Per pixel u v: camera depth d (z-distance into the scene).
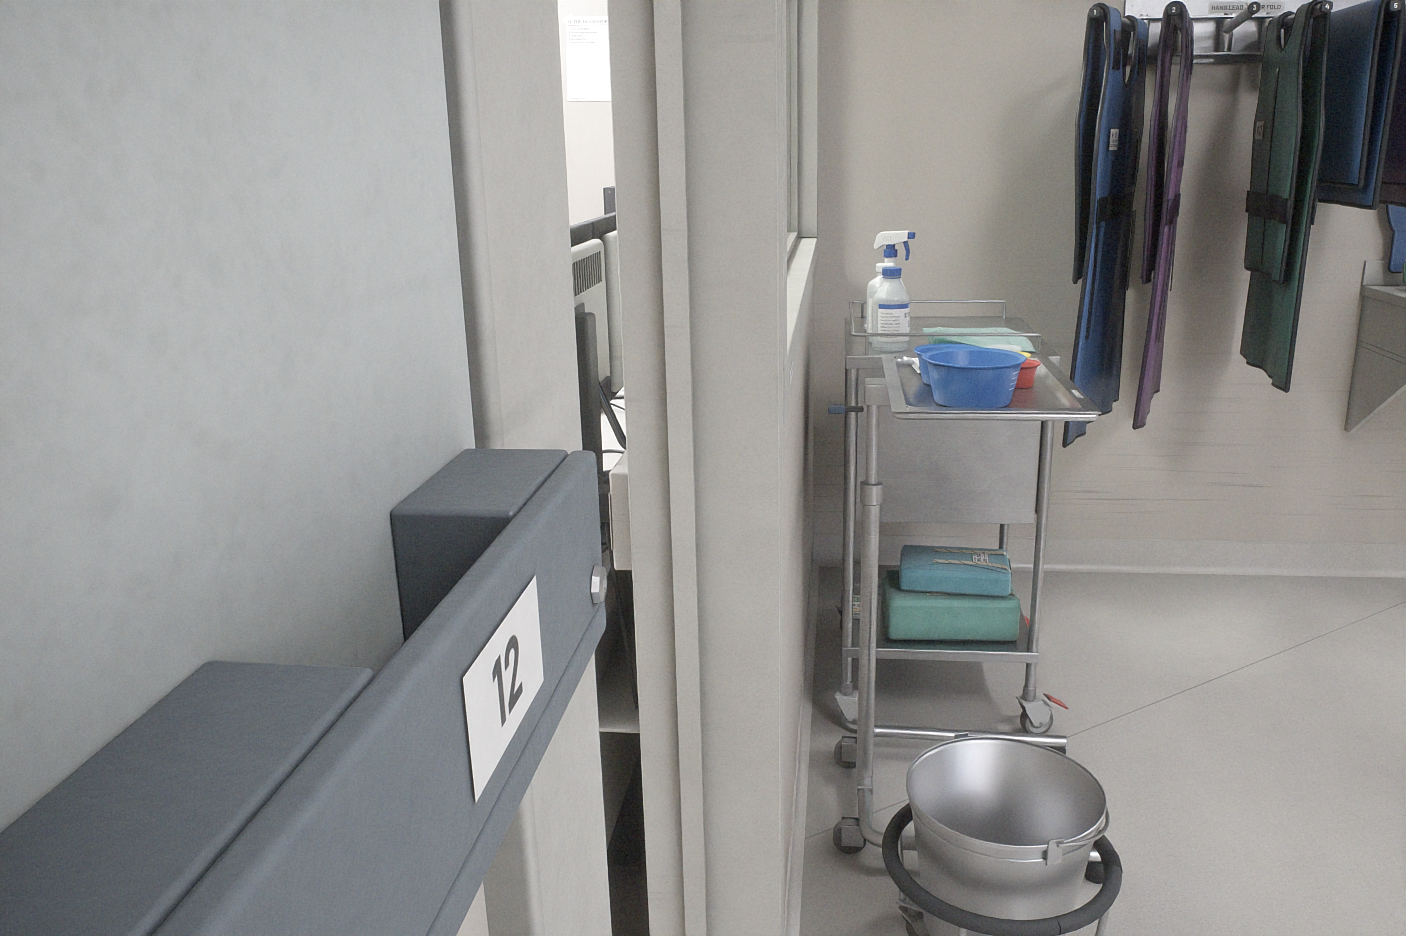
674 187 1.113
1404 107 2.510
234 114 0.115
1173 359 3.176
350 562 0.145
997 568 2.422
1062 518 3.357
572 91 3.987
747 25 1.072
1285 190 2.529
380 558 0.154
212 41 0.110
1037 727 2.440
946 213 3.138
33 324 0.086
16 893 0.075
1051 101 3.014
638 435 1.210
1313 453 3.203
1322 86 2.448
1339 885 1.913
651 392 1.194
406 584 0.160
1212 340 3.146
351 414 0.145
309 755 0.093
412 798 0.105
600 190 4.081
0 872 0.077
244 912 0.075
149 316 0.101
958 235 3.152
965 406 1.770
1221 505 3.283
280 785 0.090
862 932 1.847
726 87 1.091
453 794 0.117
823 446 3.386
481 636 0.126
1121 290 2.976
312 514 0.134
